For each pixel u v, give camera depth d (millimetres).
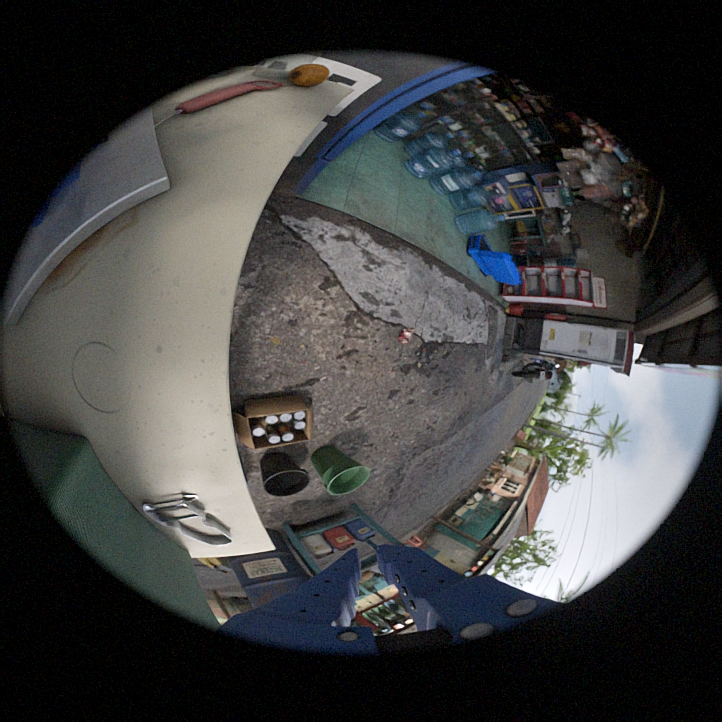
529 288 2137
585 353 1662
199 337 96
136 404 73
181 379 92
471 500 4750
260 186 86
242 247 97
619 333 1196
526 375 3160
